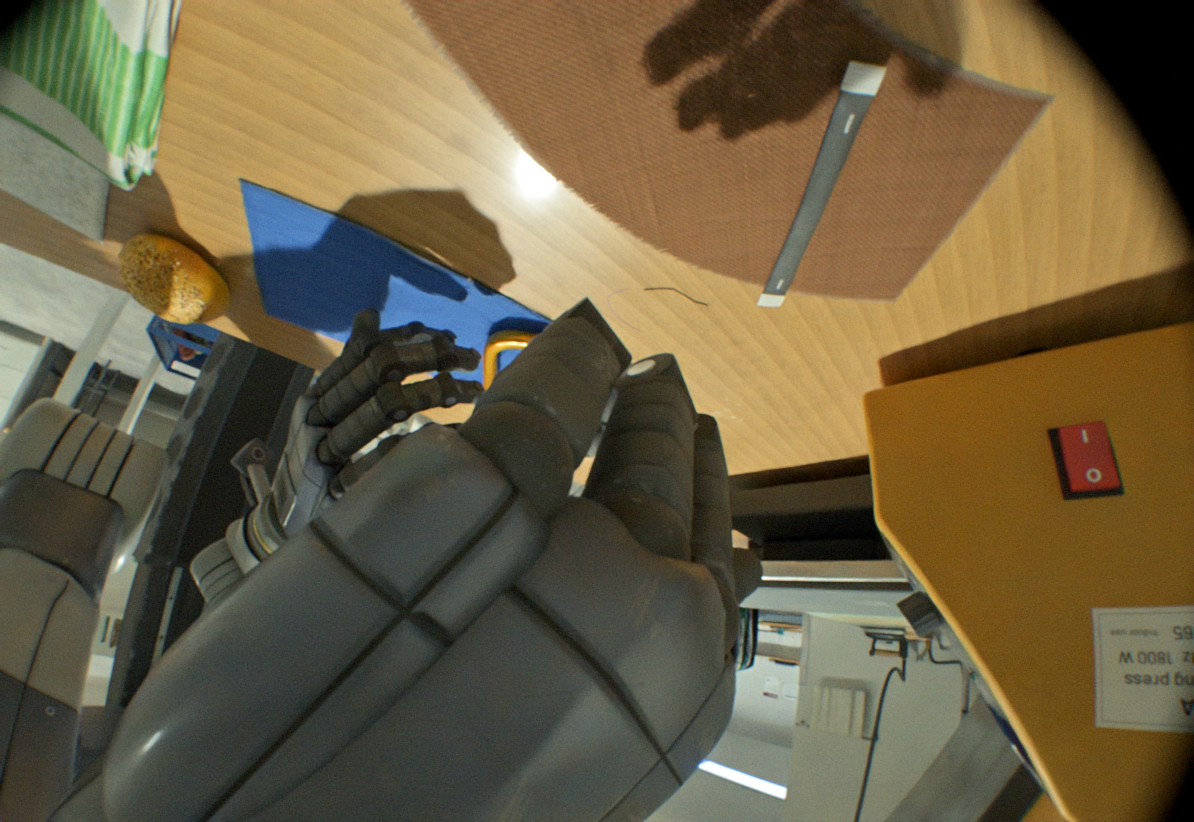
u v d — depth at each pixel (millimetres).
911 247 120
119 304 903
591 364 51
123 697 389
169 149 121
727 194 126
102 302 1401
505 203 151
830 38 67
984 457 137
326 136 123
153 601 437
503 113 112
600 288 192
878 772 1378
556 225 159
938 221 105
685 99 97
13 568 96
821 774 1569
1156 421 78
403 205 157
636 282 183
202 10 71
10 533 104
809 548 420
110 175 108
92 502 149
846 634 1719
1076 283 96
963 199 93
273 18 78
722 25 73
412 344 188
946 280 127
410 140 125
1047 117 56
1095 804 67
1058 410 112
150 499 181
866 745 1465
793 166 108
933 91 68
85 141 92
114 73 71
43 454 134
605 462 54
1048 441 114
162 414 2431
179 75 91
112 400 2241
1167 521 71
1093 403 100
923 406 165
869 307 158
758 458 349
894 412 177
